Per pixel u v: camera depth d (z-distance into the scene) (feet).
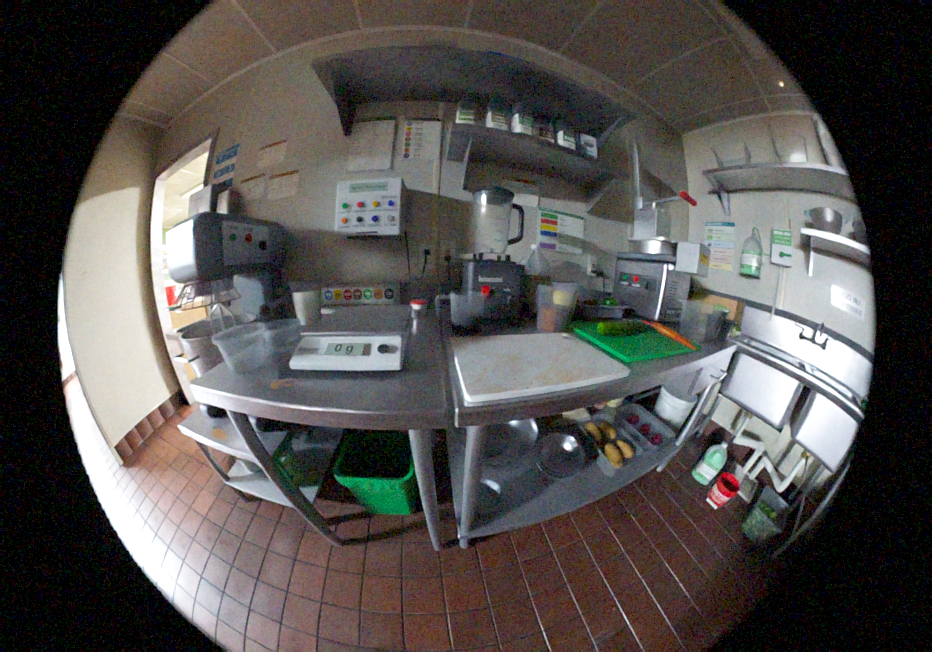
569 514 2.251
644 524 1.684
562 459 2.458
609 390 1.031
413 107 2.190
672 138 2.778
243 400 0.685
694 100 1.413
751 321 2.066
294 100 1.666
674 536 1.237
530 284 2.689
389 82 1.662
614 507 2.168
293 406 0.745
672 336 1.679
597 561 1.400
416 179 2.584
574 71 2.146
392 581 1.291
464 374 1.092
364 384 0.996
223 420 1.416
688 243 1.841
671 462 2.635
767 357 1.095
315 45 1.212
